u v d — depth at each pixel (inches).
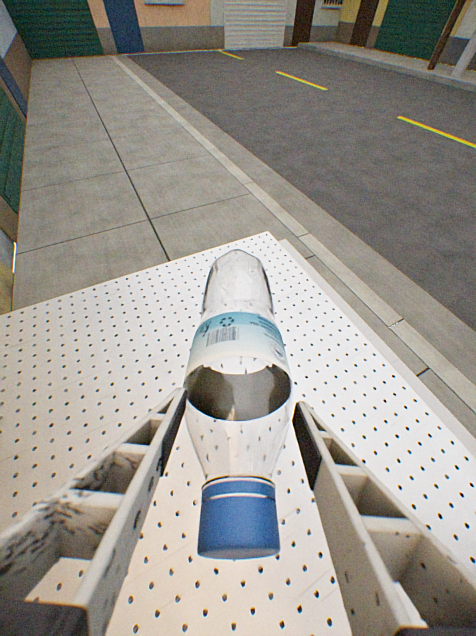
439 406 15.95
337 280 64.70
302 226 79.08
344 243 74.40
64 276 63.13
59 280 62.24
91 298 20.54
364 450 14.21
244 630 10.02
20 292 59.53
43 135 121.57
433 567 2.01
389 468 13.69
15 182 85.82
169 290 21.29
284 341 18.51
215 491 3.12
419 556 2.12
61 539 2.08
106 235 73.79
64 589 10.57
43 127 128.46
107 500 2.04
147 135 124.05
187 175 98.45
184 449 14.02
